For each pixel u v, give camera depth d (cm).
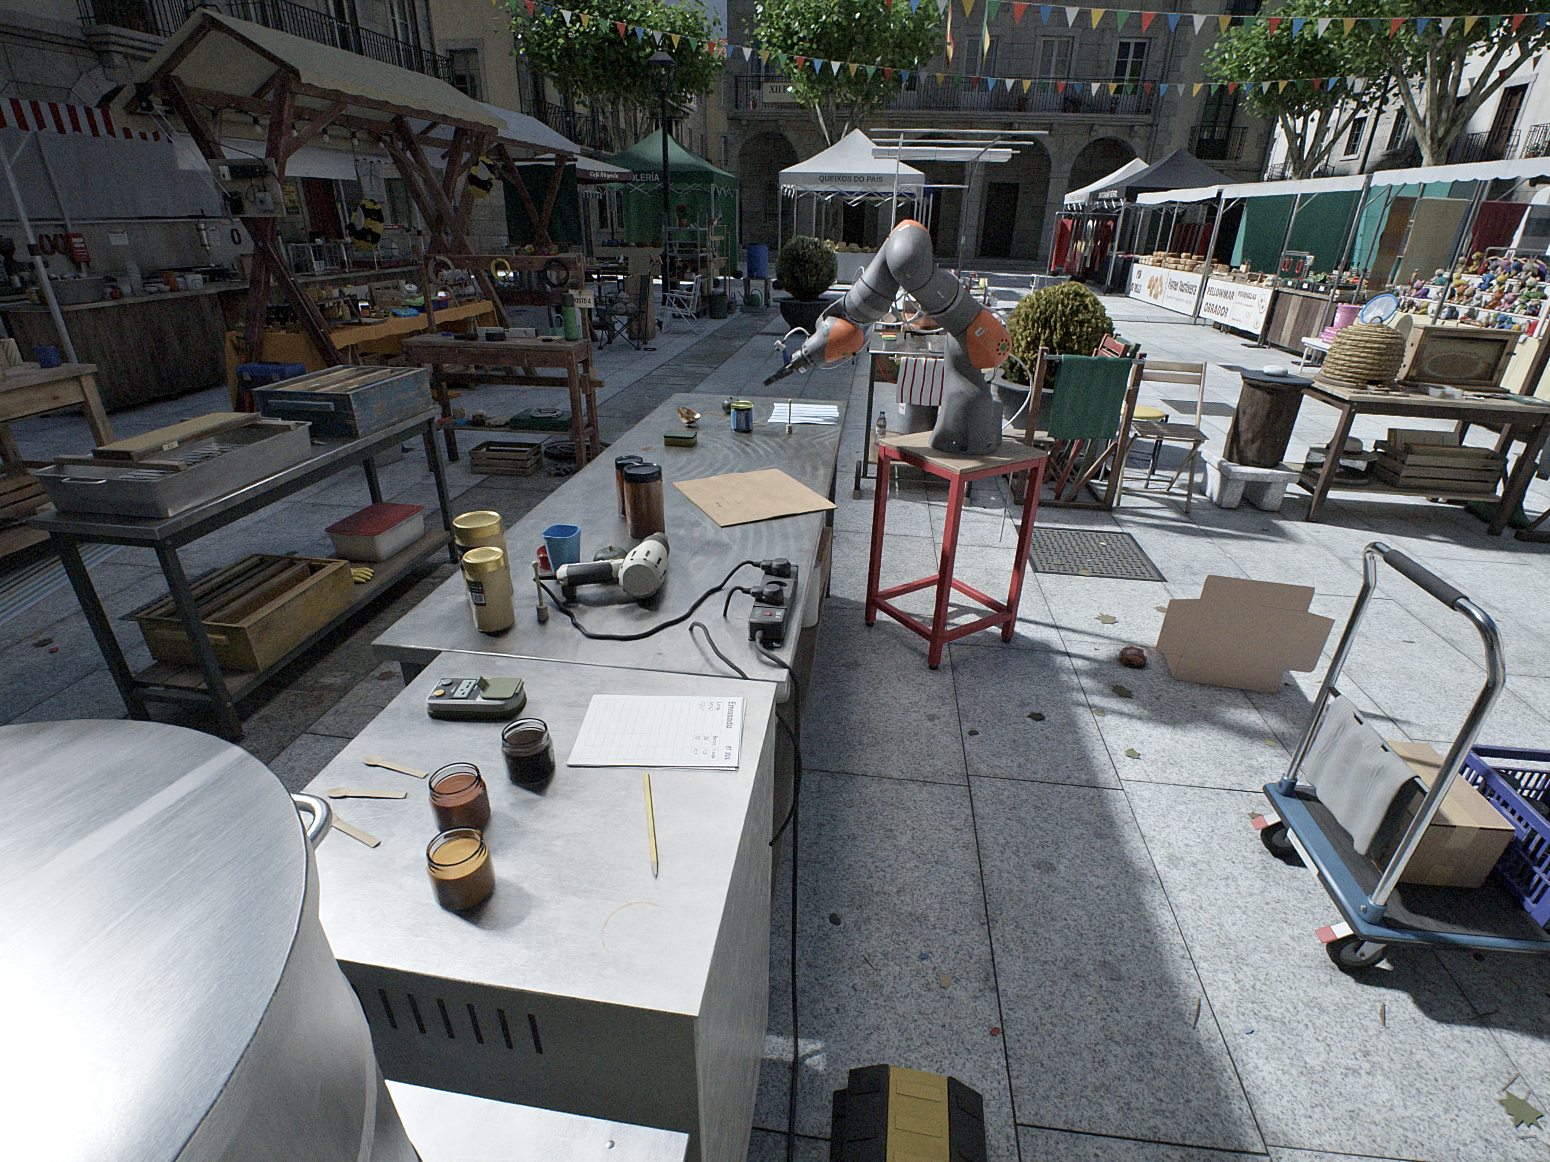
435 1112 62.1
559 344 425.7
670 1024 64.1
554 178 879.6
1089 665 278.3
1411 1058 144.9
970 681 267.4
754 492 189.5
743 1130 112.4
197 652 212.8
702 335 1037.9
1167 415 472.3
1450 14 1447.4
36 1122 19.2
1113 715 250.0
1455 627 310.0
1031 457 255.2
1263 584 247.4
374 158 719.5
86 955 23.5
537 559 152.3
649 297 971.0
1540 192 1014.0
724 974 78.1
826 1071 142.9
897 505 431.0
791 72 1923.6
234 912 25.9
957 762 227.0
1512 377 590.9
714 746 94.3
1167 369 431.7
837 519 408.9
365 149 625.2
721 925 73.3
